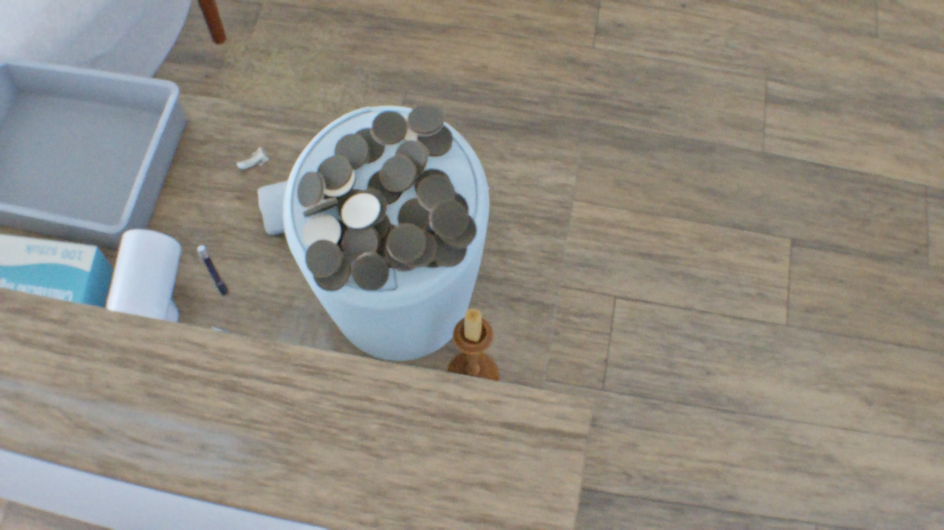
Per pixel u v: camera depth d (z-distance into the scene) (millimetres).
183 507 1240
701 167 2159
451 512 733
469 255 947
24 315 791
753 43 2294
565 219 1217
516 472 745
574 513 733
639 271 2062
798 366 1982
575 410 764
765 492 1882
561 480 743
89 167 1242
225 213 1219
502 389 770
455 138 971
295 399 766
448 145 954
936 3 2364
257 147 1255
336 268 919
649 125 2200
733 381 1970
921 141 2196
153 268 1082
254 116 1273
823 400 1954
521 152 1253
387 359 1142
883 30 2321
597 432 1930
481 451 751
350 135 956
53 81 1246
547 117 2205
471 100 2222
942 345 1999
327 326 1162
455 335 1014
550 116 2206
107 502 1409
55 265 1114
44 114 1275
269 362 778
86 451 747
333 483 741
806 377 1973
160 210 1220
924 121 2218
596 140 2183
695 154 2172
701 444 1920
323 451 750
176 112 1223
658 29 2304
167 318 1133
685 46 2286
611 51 2277
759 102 2228
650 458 1910
